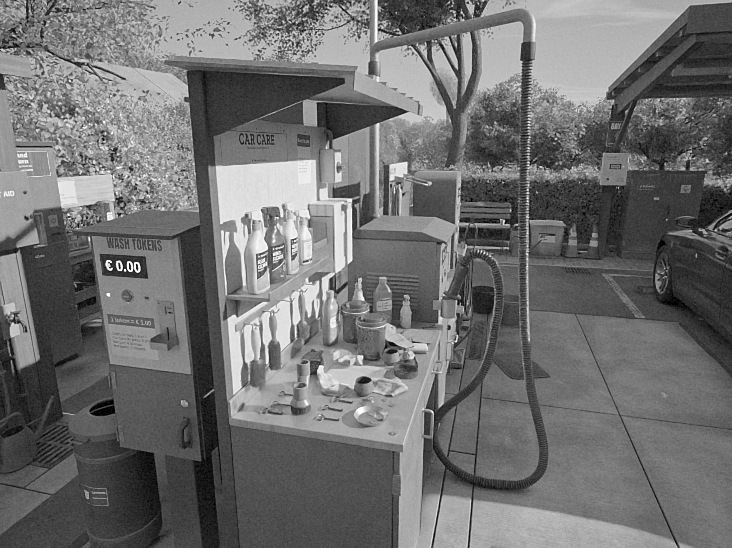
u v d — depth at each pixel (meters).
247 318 1.715
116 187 5.952
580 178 8.716
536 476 2.540
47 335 3.125
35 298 3.027
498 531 2.299
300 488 1.639
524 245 2.286
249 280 1.567
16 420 2.957
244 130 1.628
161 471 2.732
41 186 3.754
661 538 2.258
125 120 6.424
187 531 2.066
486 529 2.311
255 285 1.569
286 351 2.048
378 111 2.310
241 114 1.393
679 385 3.700
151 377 1.786
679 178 7.439
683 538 2.259
